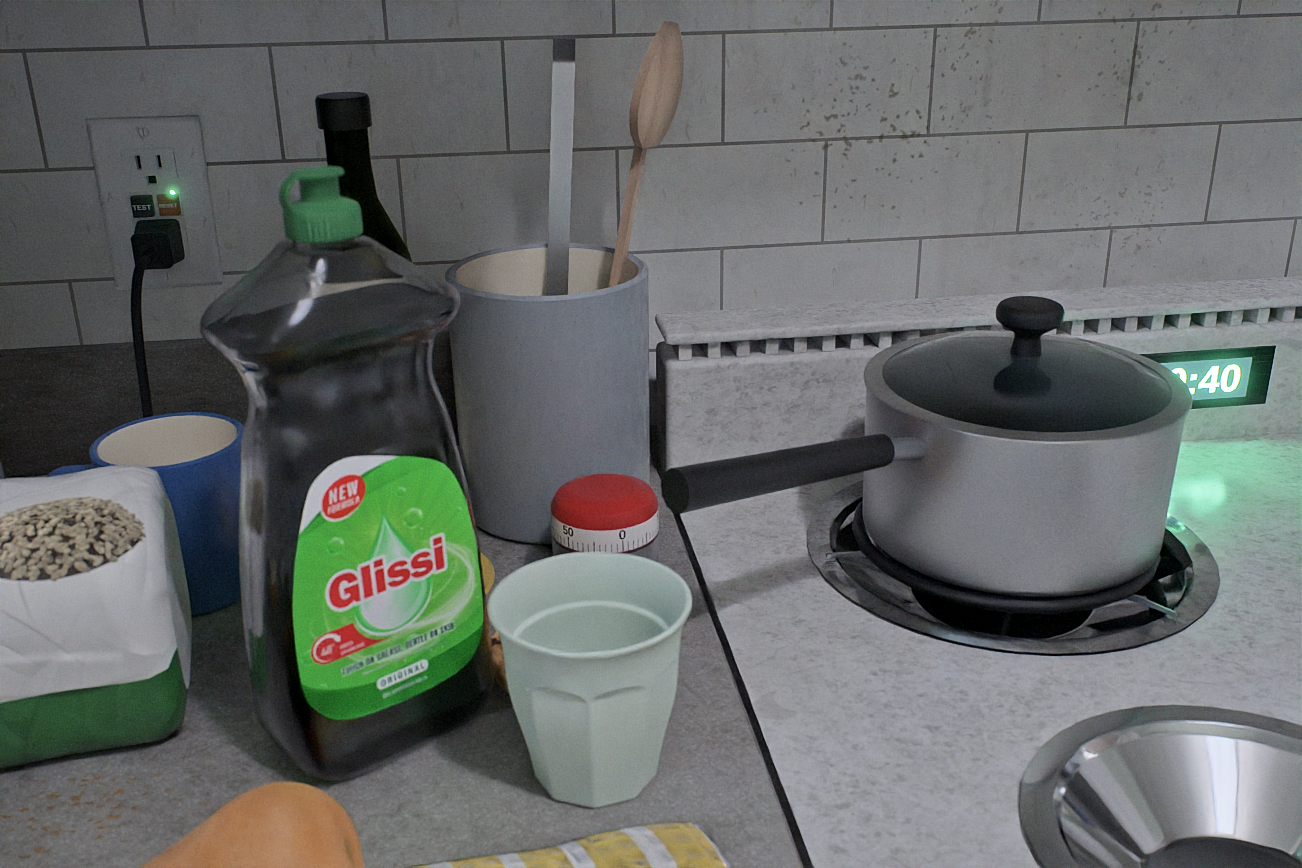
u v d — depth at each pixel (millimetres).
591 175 906
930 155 937
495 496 802
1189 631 707
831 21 890
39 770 607
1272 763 615
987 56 916
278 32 839
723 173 919
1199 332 914
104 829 568
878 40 900
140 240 837
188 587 720
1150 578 742
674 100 777
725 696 655
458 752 615
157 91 842
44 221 862
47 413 896
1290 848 593
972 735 623
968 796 582
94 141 843
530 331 748
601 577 606
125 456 747
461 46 860
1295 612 724
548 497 790
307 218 523
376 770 604
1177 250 996
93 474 623
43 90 832
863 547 778
